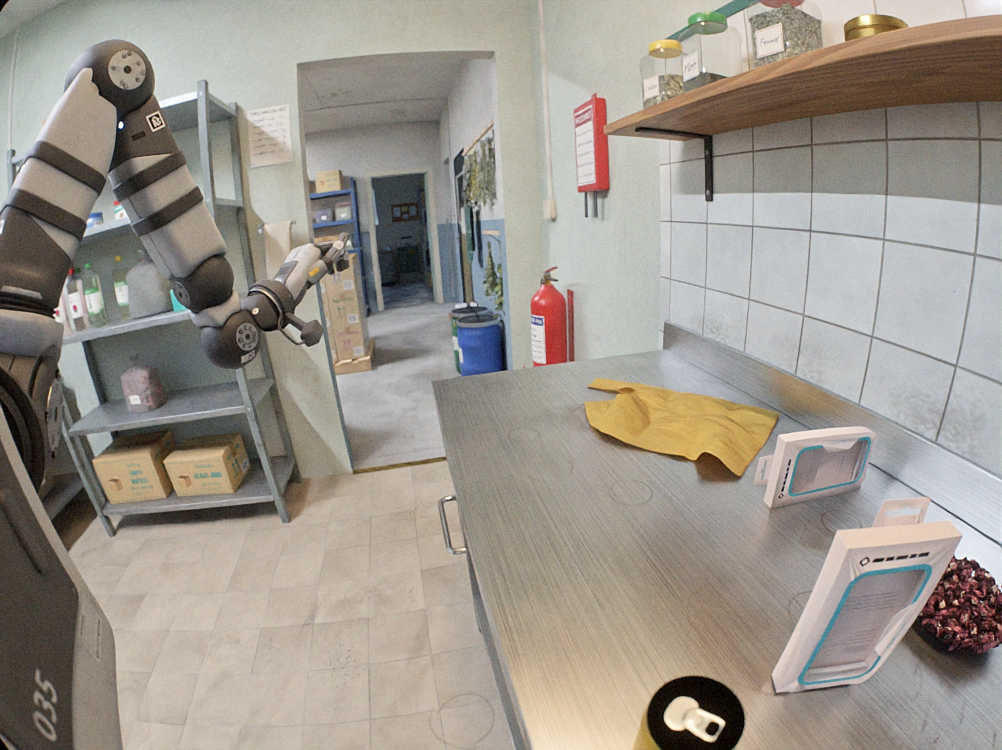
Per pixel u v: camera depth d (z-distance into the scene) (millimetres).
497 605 407
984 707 180
